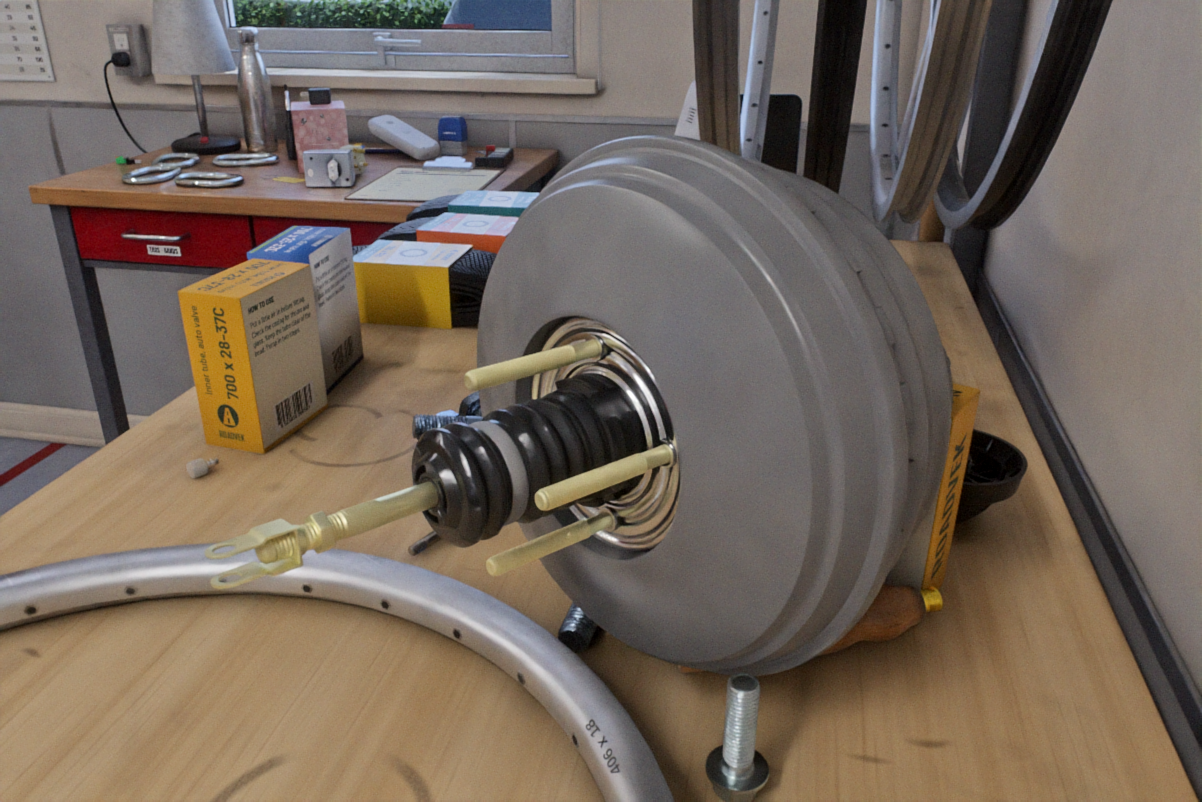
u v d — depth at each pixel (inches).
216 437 24.47
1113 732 15.40
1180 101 21.06
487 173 75.65
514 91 83.99
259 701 16.10
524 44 87.33
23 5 91.71
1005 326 35.54
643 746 13.96
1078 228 27.90
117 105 93.84
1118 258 24.20
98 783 14.49
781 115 38.81
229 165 78.76
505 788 14.38
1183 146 20.67
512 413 13.19
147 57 91.04
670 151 13.59
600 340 14.03
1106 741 15.22
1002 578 19.26
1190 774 17.58
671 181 12.96
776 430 12.02
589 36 81.91
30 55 93.66
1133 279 23.00
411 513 12.43
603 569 15.01
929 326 13.68
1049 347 29.88
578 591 16.22
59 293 104.50
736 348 12.15
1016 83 38.11
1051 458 28.36
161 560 18.38
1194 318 19.32
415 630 17.80
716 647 13.98
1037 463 23.68
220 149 84.36
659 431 13.55
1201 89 19.98
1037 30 35.30
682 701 16.07
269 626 17.92
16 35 93.13
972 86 43.05
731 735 13.75
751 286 11.97
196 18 80.08
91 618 18.15
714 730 15.46
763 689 16.33
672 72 81.64
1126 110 24.59
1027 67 36.41
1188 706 17.70
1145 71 23.44
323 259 26.73
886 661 16.98
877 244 13.83
